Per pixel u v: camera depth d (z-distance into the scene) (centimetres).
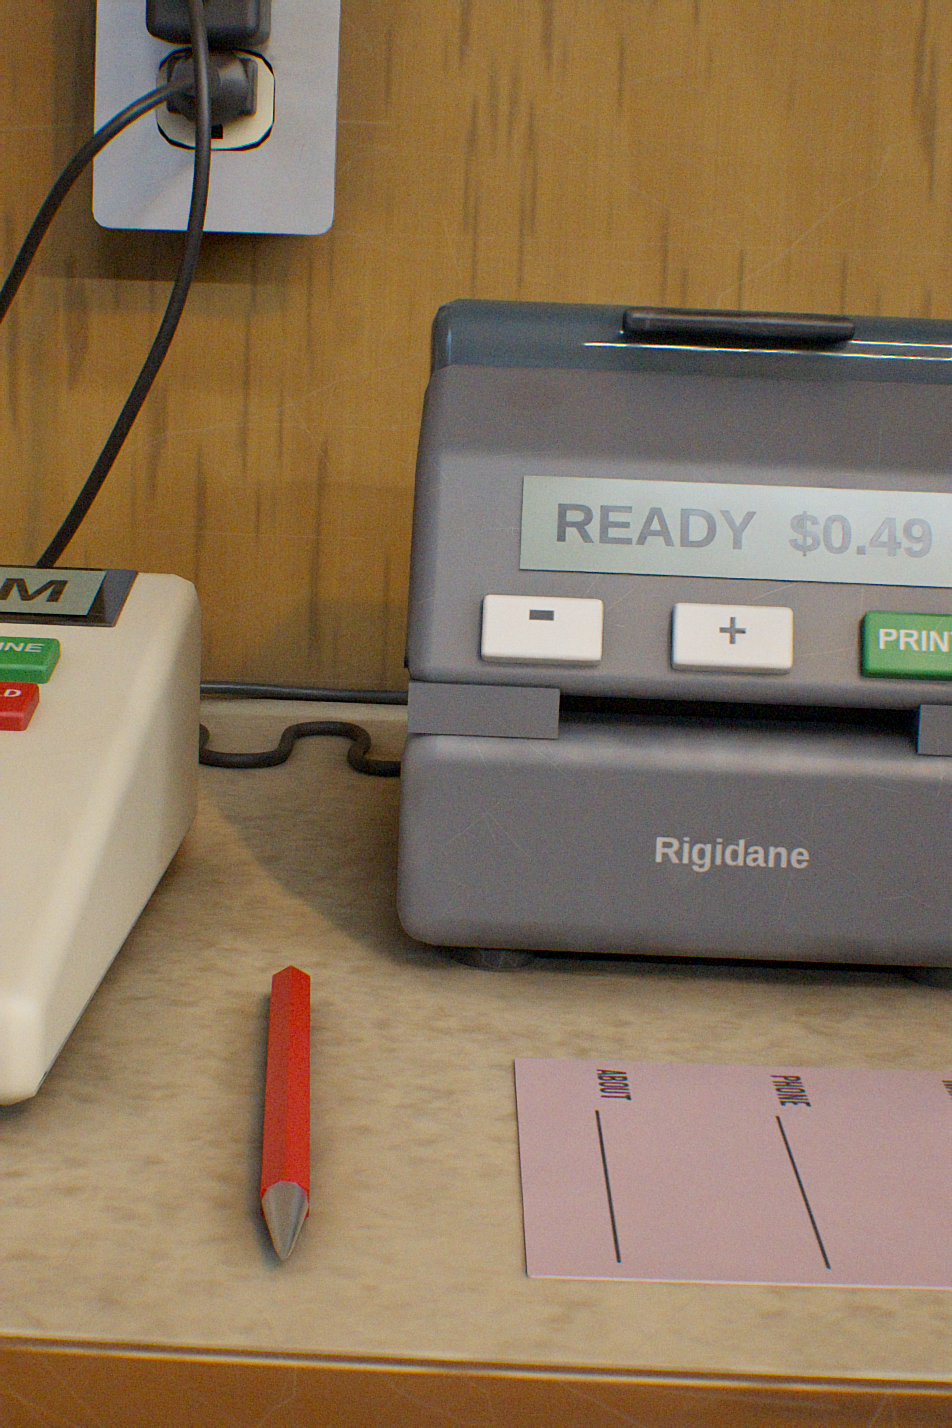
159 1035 51.7
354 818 70.3
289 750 77.1
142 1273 40.3
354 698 86.1
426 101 83.3
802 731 56.0
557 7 82.7
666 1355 38.1
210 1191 43.8
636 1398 37.5
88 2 83.2
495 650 54.9
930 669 54.7
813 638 55.3
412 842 55.8
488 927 56.0
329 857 66.1
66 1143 45.7
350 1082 49.4
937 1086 50.2
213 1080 49.3
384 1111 47.9
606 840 55.5
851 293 83.9
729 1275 41.0
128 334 84.9
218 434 85.3
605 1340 38.6
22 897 48.8
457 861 55.7
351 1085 49.3
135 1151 45.5
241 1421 37.8
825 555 55.8
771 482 56.3
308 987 53.1
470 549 56.0
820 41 82.6
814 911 55.6
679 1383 37.4
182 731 62.3
